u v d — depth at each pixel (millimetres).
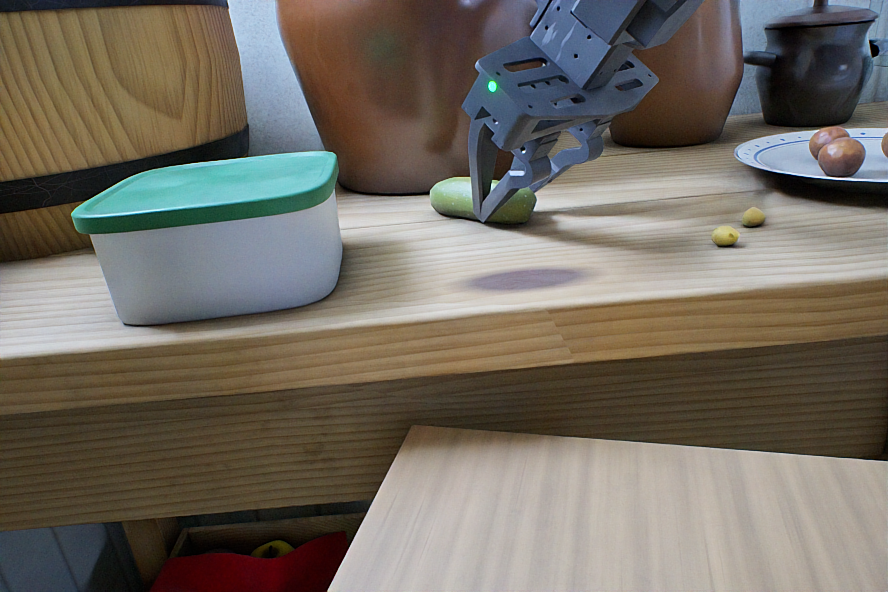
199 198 318
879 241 340
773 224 381
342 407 368
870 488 270
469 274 350
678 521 263
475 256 376
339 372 314
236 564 855
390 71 468
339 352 310
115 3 430
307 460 381
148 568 908
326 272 334
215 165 405
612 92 364
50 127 425
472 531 268
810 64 616
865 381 369
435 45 457
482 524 271
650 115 598
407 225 449
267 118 750
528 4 478
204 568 849
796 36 619
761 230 373
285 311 325
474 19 455
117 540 970
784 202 419
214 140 522
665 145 611
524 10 476
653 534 258
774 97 653
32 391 314
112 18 431
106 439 372
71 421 367
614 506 274
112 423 368
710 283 309
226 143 537
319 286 330
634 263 343
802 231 365
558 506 277
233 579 849
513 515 275
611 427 377
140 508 393
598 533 261
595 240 383
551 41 351
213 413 367
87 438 372
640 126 611
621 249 365
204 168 399
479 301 314
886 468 281
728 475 286
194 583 838
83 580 877
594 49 336
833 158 427
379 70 468
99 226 297
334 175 353
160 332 315
